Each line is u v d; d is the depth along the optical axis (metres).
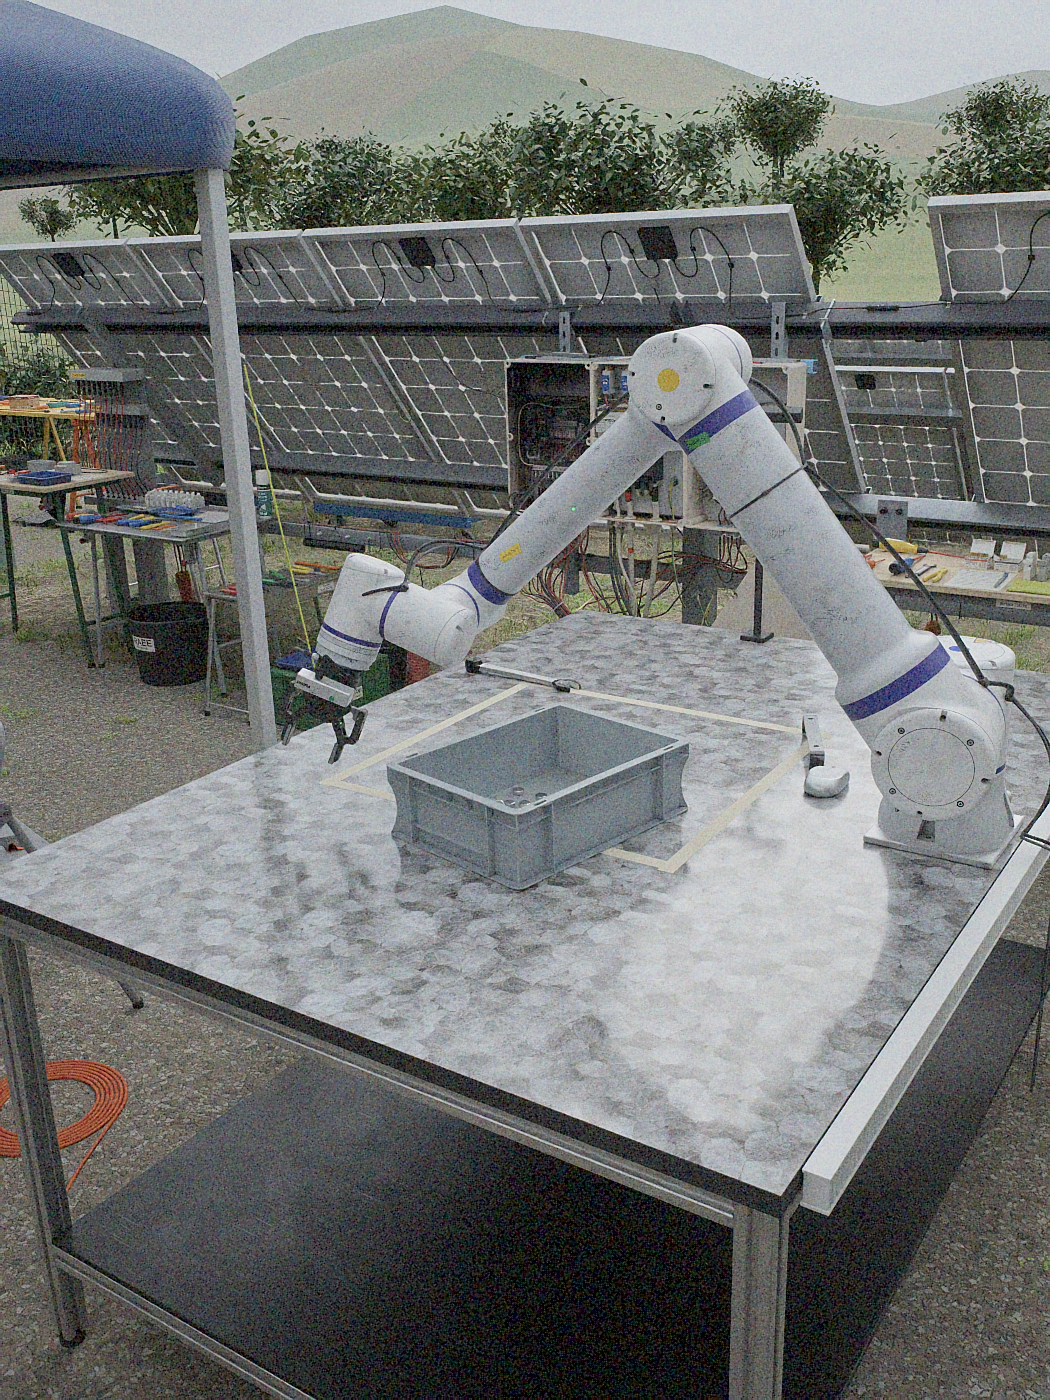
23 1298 2.304
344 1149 2.306
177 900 1.861
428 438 5.815
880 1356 2.128
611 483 1.958
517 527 2.046
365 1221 2.130
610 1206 2.147
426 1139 2.325
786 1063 1.444
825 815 2.076
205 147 2.411
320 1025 1.557
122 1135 2.731
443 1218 2.132
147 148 2.309
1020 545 3.698
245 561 2.695
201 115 2.387
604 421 4.455
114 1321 2.247
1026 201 3.572
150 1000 3.233
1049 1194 2.480
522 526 2.038
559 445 4.722
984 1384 2.070
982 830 1.900
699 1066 1.444
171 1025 3.124
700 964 1.651
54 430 9.943
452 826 1.949
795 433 1.778
